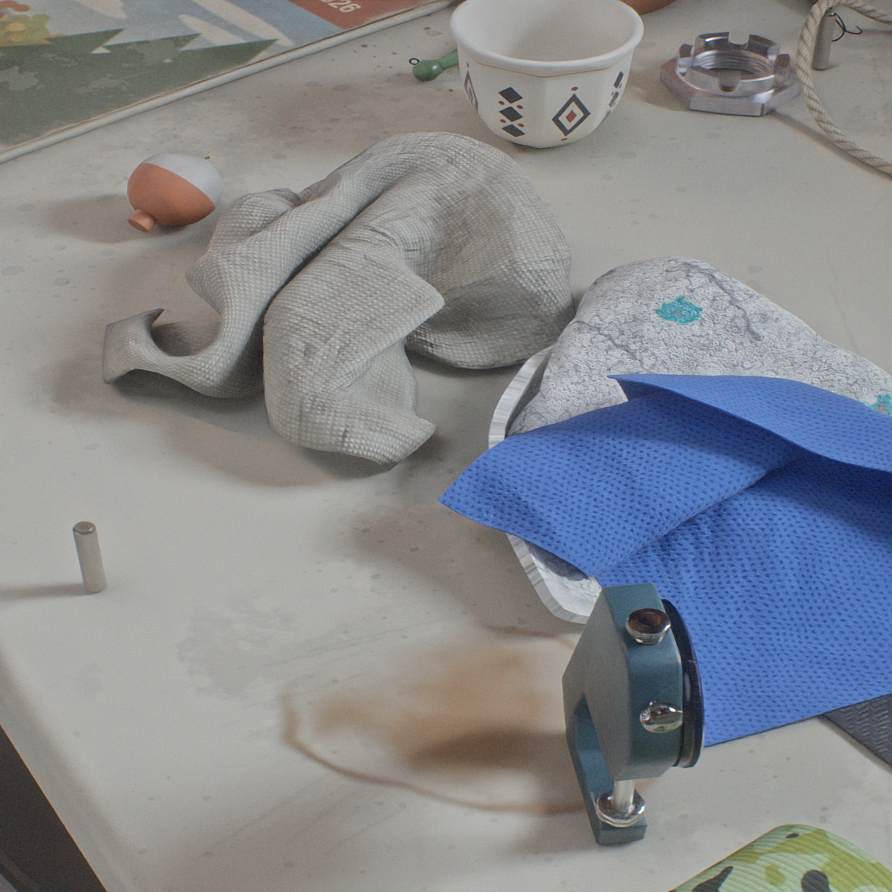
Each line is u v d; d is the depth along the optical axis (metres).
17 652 0.627
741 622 0.633
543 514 0.640
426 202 0.736
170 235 0.784
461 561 0.658
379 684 0.620
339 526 0.669
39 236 0.783
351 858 0.572
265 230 0.717
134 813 0.582
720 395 0.656
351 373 0.680
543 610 0.643
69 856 0.996
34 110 0.836
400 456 0.683
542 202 0.730
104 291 0.758
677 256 0.718
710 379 0.666
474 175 0.746
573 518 0.639
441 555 0.660
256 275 0.705
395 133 0.836
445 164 0.751
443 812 0.584
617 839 0.572
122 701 0.613
